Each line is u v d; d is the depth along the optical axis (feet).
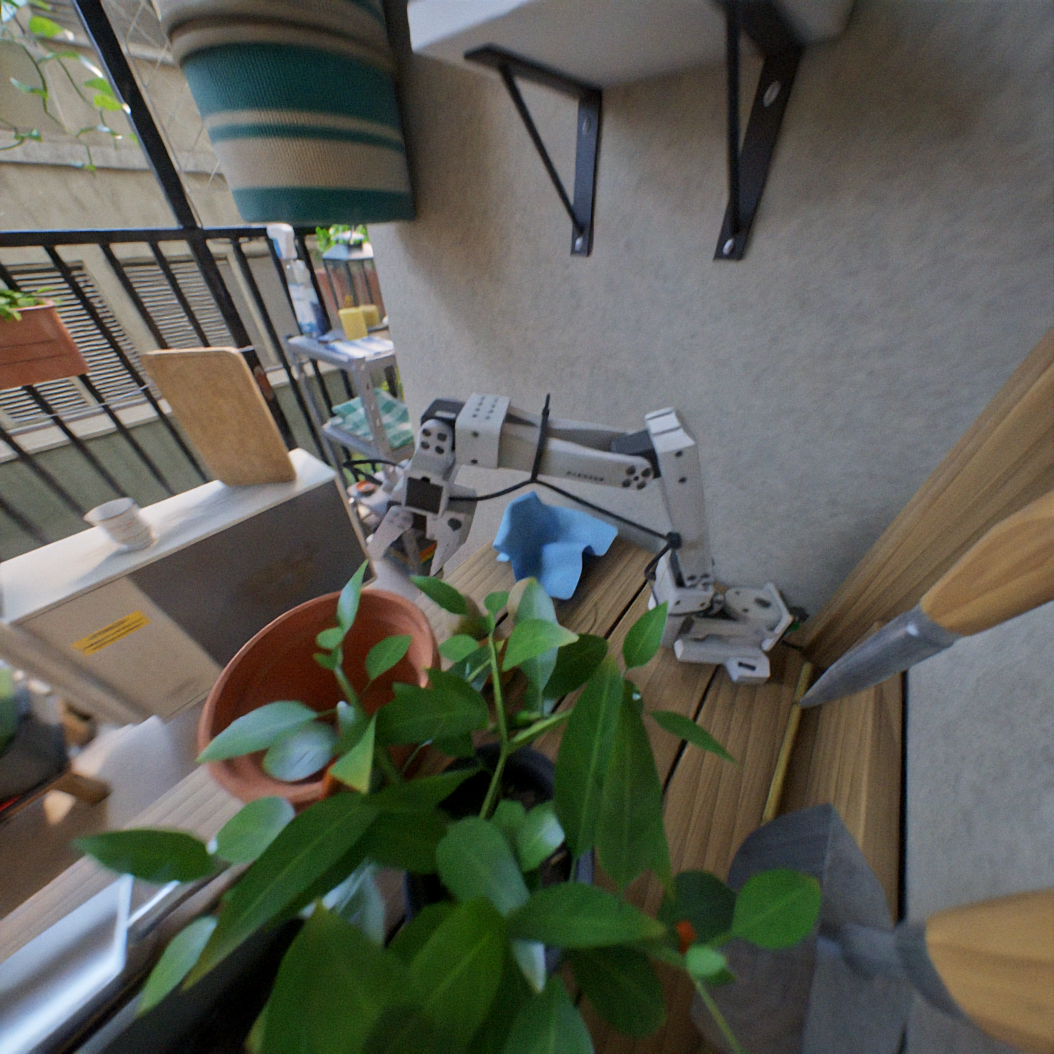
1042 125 0.658
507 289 1.522
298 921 0.658
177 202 3.094
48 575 2.690
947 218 0.768
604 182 1.120
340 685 1.070
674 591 1.002
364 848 0.413
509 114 1.192
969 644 0.760
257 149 1.140
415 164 1.503
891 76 0.728
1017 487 0.732
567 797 0.376
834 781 0.829
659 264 1.136
